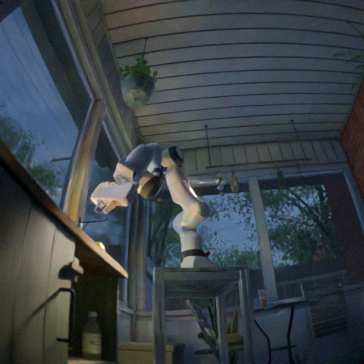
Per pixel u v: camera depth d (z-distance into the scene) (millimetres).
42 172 1285
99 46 1824
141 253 2671
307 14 1812
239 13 1872
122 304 2154
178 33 2032
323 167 2995
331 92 2541
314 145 3156
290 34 2005
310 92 2562
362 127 2538
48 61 1321
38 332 417
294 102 2690
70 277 600
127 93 1527
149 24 1934
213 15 1885
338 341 1935
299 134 3116
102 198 902
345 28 1867
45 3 1183
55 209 560
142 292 2447
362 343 1862
